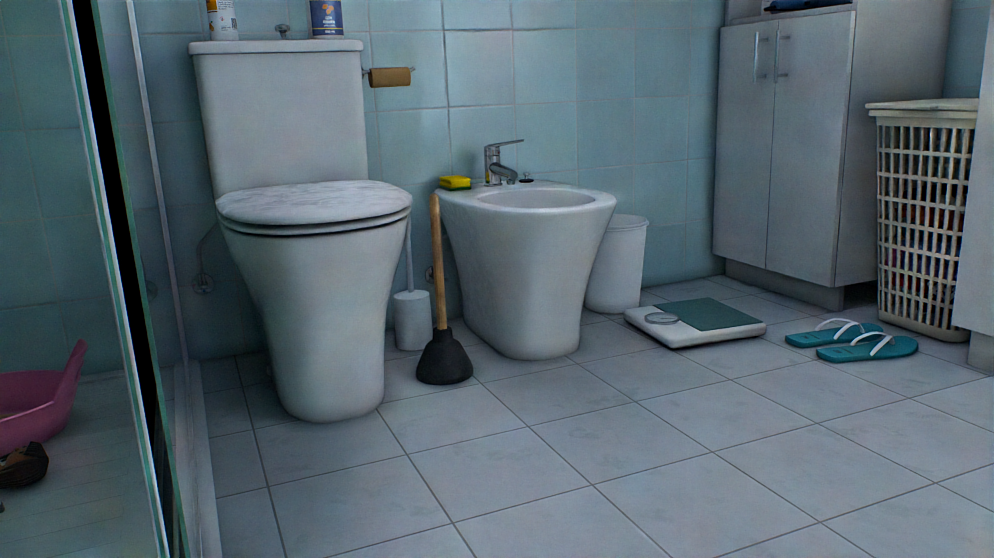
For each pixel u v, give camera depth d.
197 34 1.754
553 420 1.501
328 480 1.305
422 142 2.027
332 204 1.351
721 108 2.352
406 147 2.012
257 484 1.302
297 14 1.830
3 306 1.721
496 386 1.681
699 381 1.663
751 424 1.449
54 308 1.763
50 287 1.750
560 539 1.110
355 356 1.504
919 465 1.275
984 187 1.546
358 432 1.483
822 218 2.040
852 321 1.894
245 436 1.486
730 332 1.880
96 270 1.781
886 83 1.963
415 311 1.906
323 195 1.461
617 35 2.187
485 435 1.449
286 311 1.424
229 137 1.664
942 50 2.017
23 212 1.695
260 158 1.701
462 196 1.865
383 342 1.589
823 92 1.978
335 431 1.492
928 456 1.304
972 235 1.583
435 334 1.719
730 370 1.718
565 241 1.667
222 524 1.185
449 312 2.172
